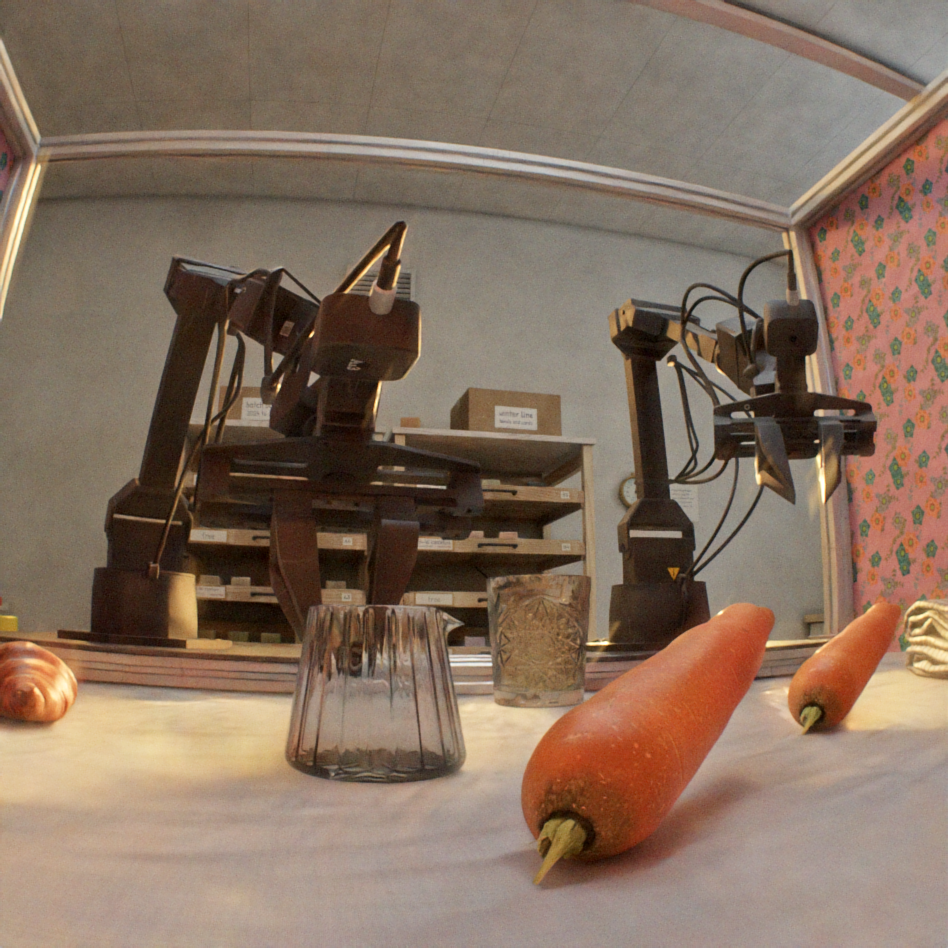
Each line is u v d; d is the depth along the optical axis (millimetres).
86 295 2931
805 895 128
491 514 3017
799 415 623
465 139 2801
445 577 3037
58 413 2820
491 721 495
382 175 3054
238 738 377
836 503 1187
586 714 182
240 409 2575
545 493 2625
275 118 2608
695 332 852
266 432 2522
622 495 3229
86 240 2972
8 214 999
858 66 864
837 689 348
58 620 2673
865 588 1132
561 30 2150
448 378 3196
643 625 885
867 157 1042
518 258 3376
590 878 158
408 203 3289
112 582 761
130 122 2510
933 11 1712
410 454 401
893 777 221
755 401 628
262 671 682
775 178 2922
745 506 3385
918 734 297
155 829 183
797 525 3432
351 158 1150
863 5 1790
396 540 374
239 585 2417
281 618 2873
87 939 102
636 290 3477
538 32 2166
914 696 445
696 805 224
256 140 1106
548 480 3081
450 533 428
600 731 174
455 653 2458
